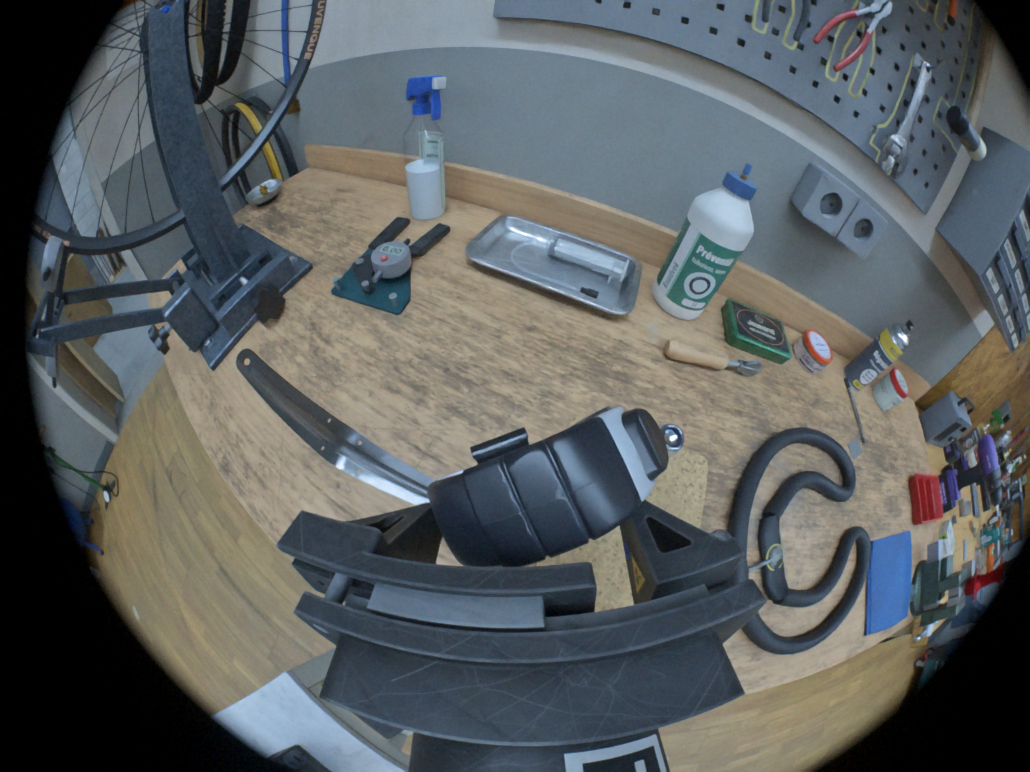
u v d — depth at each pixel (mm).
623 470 85
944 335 261
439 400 277
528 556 67
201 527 397
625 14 244
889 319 341
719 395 331
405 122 467
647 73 304
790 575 170
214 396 196
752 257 422
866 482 241
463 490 77
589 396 309
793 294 408
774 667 89
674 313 405
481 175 484
